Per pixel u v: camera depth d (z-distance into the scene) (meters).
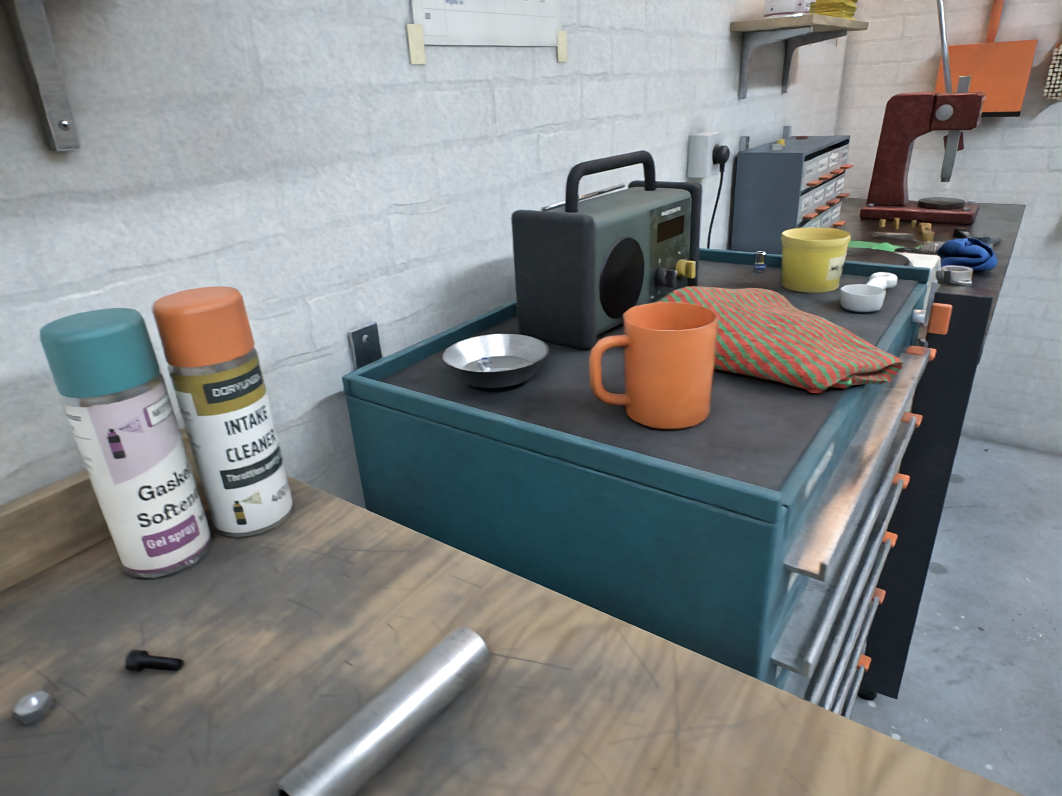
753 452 0.563
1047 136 2.003
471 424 0.625
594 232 0.743
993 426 2.371
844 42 2.183
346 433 0.797
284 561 0.535
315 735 0.387
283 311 0.694
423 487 0.706
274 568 0.528
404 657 0.437
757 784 0.346
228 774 0.368
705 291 0.762
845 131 2.304
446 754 0.372
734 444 0.576
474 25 0.828
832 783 0.345
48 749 0.389
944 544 1.898
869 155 2.288
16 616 0.494
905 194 1.965
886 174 1.951
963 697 1.439
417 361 0.795
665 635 0.579
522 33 0.902
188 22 0.563
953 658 1.535
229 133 0.611
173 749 0.384
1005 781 1.267
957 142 1.849
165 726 0.399
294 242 0.688
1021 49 1.918
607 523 0.571
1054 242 2.085
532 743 0.375
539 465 0.593
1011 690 1.449
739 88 1.552
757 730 0.375
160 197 0.574
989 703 1.422
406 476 0.717
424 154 0.807
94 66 0.515
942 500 1.064
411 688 0.377
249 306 0.662
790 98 1.860
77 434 0.477
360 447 0.748
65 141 0.499
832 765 0.353
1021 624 1.615
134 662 0.432
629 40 1.127
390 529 0.567
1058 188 2.032
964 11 2.009
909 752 0.358
